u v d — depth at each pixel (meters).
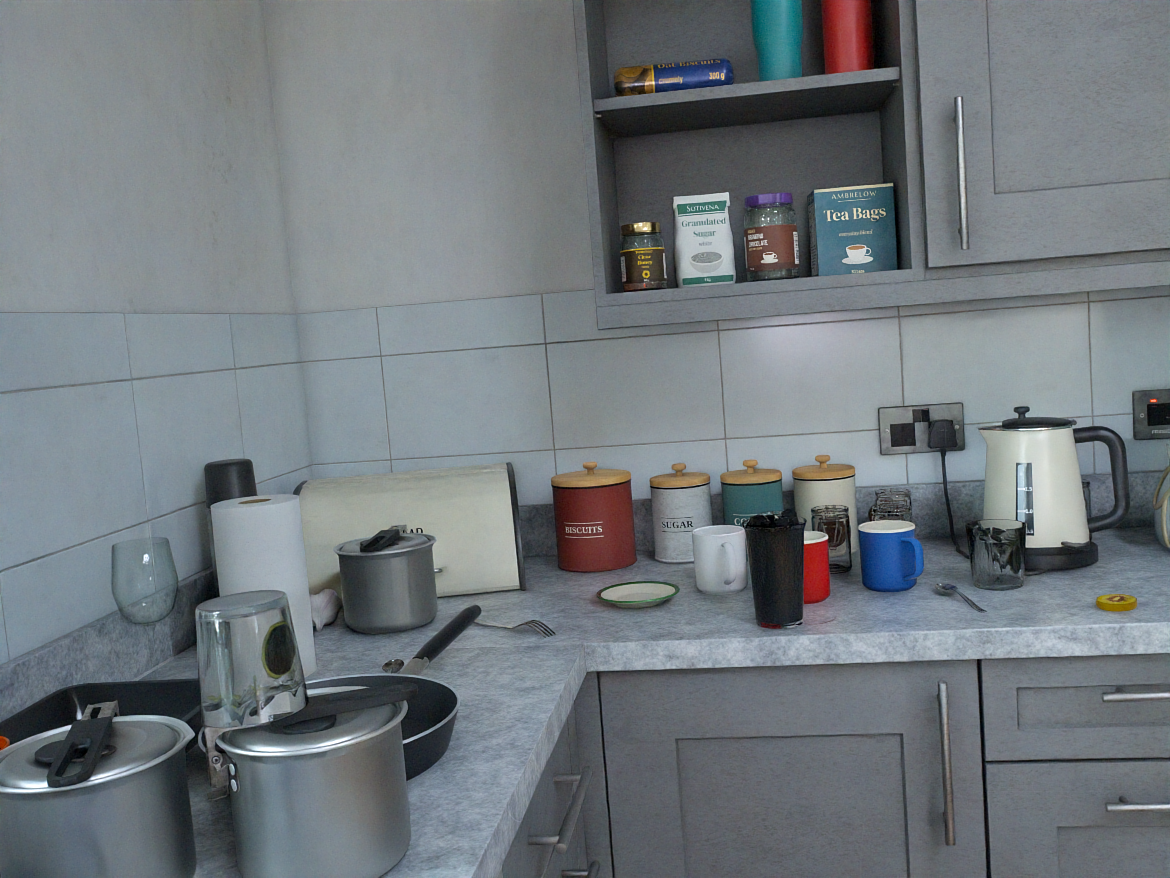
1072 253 1.621
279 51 2.092
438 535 1.835
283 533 1.413
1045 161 1.620
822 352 2.003
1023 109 1.617
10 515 1.275
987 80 1.613
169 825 0.850
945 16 1.612
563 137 2.035
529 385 2.084
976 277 1.660
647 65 1.780
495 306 2.077
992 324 1.957
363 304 2.120
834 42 1.753
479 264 2.081
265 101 2.068
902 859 1.490
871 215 1.771
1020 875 1.463
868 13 1.749
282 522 1.411
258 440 1.930
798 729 1.484
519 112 2.041
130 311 1.567
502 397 2.093
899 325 1.981
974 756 1.455
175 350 1.668
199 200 1.789
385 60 2.066
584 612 1.658
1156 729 1.420
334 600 1.691
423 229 2.089
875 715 1.468
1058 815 1.448
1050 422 1.696
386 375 2.120
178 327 1.682
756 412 2.030
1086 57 1.598
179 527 1.648
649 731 1.513
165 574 1.601
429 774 1.084
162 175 1.679
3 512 1.264
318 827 0.841
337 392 2.137
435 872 0.884
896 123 1.738
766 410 2.027
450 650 1.511
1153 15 1.580
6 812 0.810
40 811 0.800
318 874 0.844
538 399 2.084
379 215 2.098
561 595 1.776
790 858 1.511
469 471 1.980
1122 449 1.697
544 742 1.186
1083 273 1.639
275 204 2.084
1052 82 1.607
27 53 1.373
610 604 1.694
